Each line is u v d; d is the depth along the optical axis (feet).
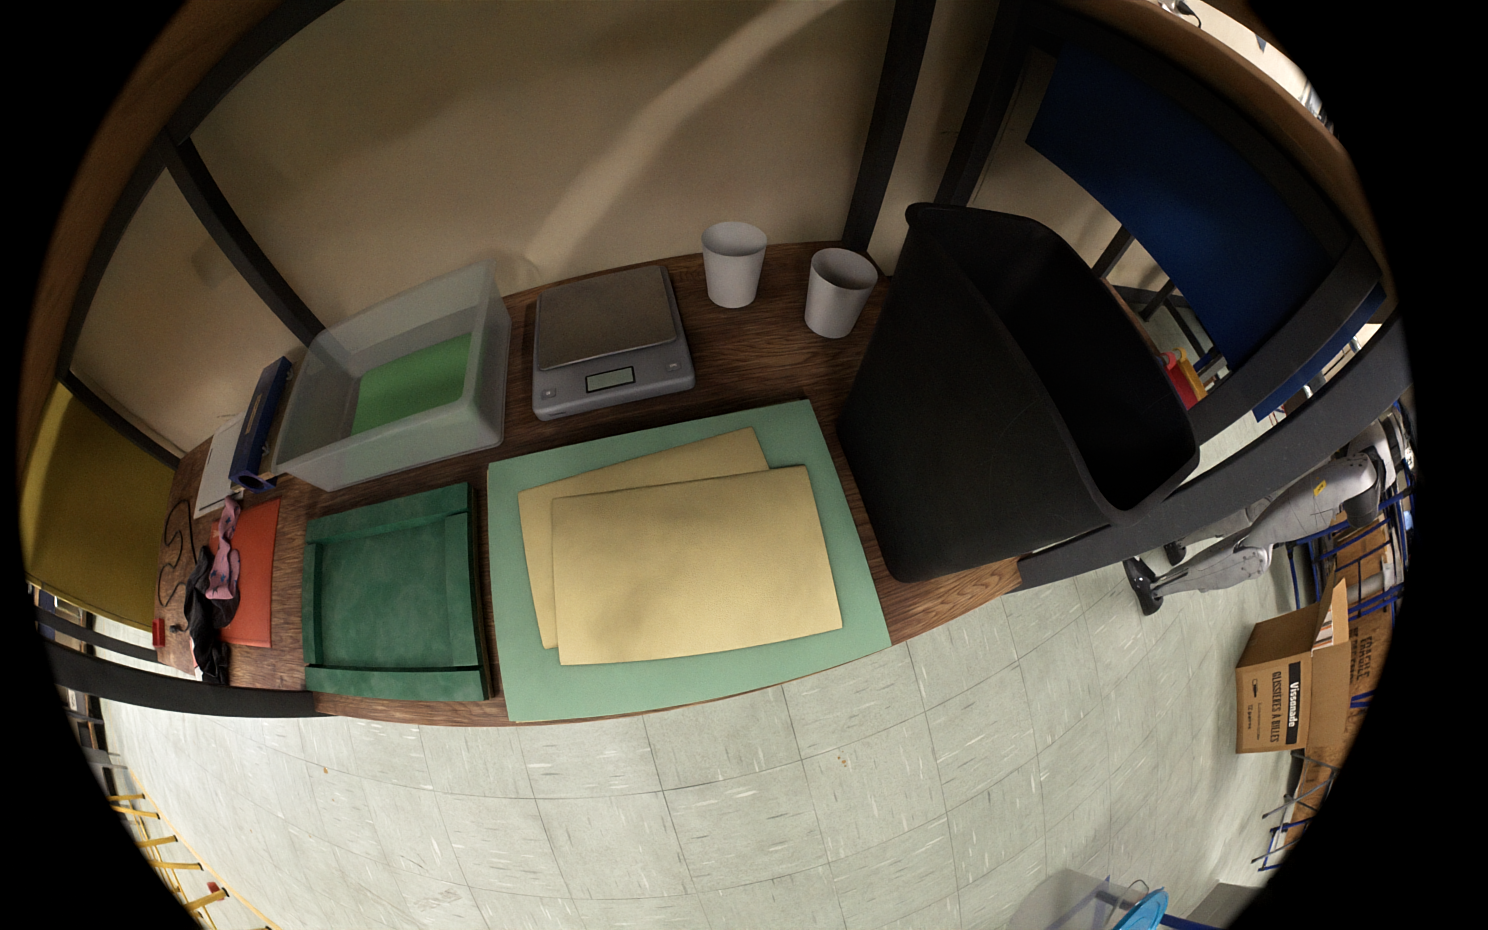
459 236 1.666
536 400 1.557
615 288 1.816
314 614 1.110
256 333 1.404
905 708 1.757
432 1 0.548
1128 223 0.866
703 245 1.631
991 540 0.751
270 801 0.922
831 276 1.782
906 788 1.534
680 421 1.624
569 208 1.764
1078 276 0.775
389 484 1.486
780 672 1.123
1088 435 0.879
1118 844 0.888
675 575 1.243
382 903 0.808
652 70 1.200
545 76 1.089
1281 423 0.243
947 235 0.848
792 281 2.011
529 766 1.597
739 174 1.817
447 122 1.099
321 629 1.112
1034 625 1.900
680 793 1.579
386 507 1.349
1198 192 0.460
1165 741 1.233
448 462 1.539
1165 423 0.594
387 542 1.323
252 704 0.620
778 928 1.122
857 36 1.102
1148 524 0.699
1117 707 1.521
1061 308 0.877
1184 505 0.565
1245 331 0.471
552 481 1.402
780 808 1.533
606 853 1.378
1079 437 0.916
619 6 0.877
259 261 0.965
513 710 1.038
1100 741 1.432
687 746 1.703
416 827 1.268
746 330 1.844
